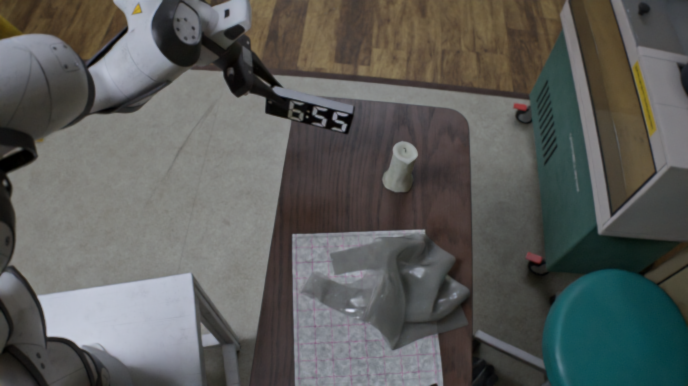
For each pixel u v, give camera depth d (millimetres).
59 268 1739
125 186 1893
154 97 2083
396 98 2097
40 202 1855
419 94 2110
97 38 2239
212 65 2159
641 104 1087
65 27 2276
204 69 2150
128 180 1905
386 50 2216
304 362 884
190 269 1753
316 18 2297
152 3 675
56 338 784
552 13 2366
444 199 1037
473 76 2162
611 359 1095
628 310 1147
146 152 1962
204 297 1171
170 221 1832
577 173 1454
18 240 1782
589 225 1344
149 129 2010
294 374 878
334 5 2339
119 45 687
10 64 431
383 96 2101
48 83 465
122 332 1003
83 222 1823
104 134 1998
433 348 898
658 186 1029
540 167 1775
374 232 997
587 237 1378
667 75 1068
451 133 1109
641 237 1256
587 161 1390
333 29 2267
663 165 984
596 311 1147
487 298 1725
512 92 2126
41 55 464
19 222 1815
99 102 676
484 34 2279
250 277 1745
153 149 1968
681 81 1058
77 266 1745
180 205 1862
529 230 1842
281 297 940
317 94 2099
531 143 2014
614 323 1133
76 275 1730
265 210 1860
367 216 1017
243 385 1583
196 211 1852
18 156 482
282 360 888
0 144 416
